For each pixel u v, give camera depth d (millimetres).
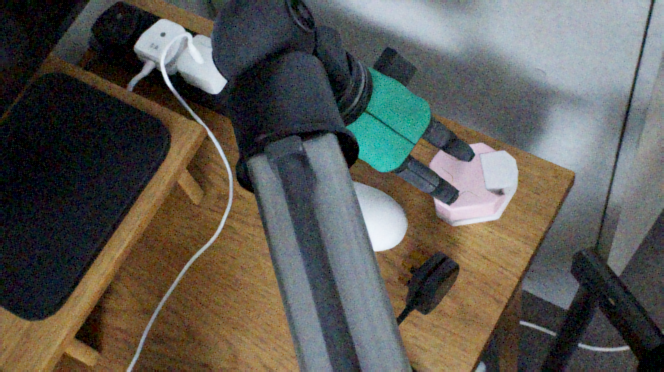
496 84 1018
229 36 637
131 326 905
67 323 823
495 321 841
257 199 585
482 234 876
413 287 826
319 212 571
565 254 1358
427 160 917
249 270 905
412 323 854
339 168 581
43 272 835
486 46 958
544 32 879
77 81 912
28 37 771
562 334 901
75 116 896
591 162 1061
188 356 881
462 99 1093
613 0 783
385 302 543
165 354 887
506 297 848
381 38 1066
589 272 798
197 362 877
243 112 613
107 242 846
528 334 1581
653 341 761
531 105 1018
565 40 873
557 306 1590
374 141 726
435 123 758
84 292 832
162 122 879
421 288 820
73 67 935
